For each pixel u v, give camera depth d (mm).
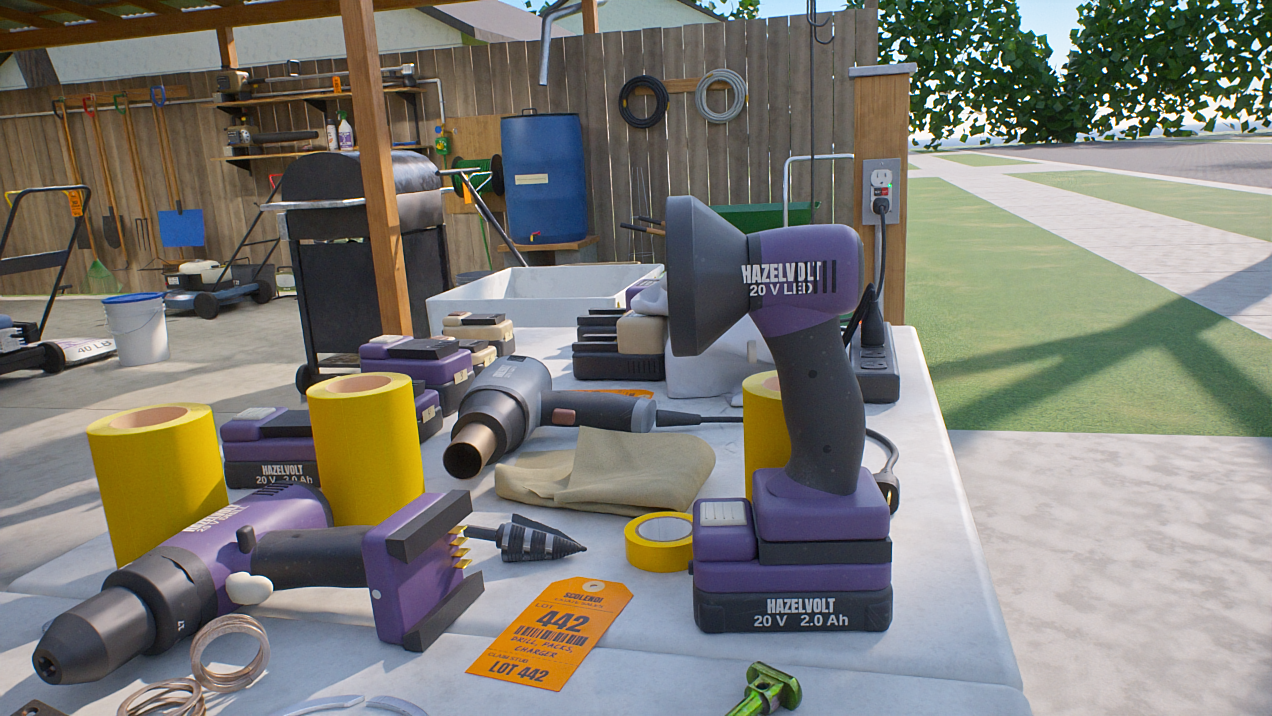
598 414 860
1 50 7374
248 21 6746
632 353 1067
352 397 636
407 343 1008
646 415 864
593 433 738
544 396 861
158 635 505
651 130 6192
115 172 7404
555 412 847
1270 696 1549
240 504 591
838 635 501
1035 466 2660
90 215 7581
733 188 6154
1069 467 2637
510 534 604
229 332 5706
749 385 605
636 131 6220
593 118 6273
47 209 7680
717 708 442
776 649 493
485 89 6416
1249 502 2327
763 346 913
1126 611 1844
